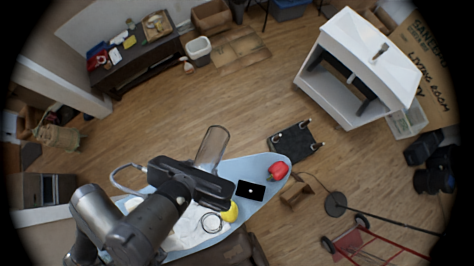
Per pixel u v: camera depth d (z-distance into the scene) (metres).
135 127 1.698
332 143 1.545
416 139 1.469
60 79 1.037
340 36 0.824
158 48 1.401
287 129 1.462
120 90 1.686
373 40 0.862
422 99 1.270
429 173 1.200
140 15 1.452
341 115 1.309
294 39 1.793
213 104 1.688
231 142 1.606
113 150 1.667
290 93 1.664
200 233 0.646
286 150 1.429
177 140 1.641
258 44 1.779
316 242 1.384
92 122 1.755
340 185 1.466
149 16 1.520
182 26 1.842
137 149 1.651
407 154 1.397
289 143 1.439
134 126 1.701
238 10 1.623
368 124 1.555
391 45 0.803
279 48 1.776
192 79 1.759
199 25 1.662
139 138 1.672
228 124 1.640
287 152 1.426
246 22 1.878
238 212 0.657
